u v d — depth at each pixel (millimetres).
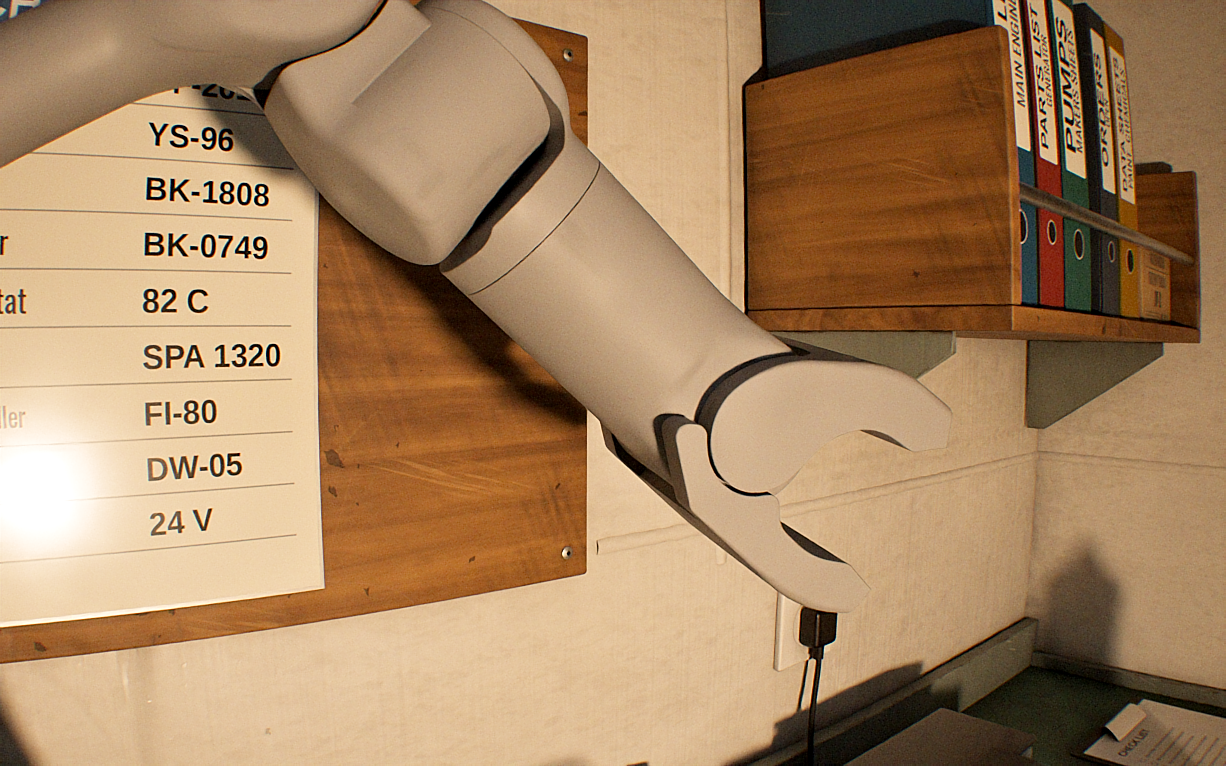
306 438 493
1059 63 644
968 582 1040
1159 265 871
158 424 439
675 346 283
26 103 201
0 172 377
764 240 716
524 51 253
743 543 298
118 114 414
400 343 530
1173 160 968
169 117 431
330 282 499
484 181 258
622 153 651
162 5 206
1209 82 912
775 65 728
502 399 578
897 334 620
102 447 420
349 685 533
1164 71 962
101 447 420
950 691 983
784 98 689
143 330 431
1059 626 1126
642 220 281
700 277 296
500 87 250
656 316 278
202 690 473
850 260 647
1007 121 533
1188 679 961
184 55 218
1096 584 1082
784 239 698
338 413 507
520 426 587
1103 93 718
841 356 313
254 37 217
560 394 607
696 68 697
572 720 648
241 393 468
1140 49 986
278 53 228
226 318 460
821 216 667
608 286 271
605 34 636
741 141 733
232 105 453
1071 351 1050
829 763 827
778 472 297
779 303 706
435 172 243
